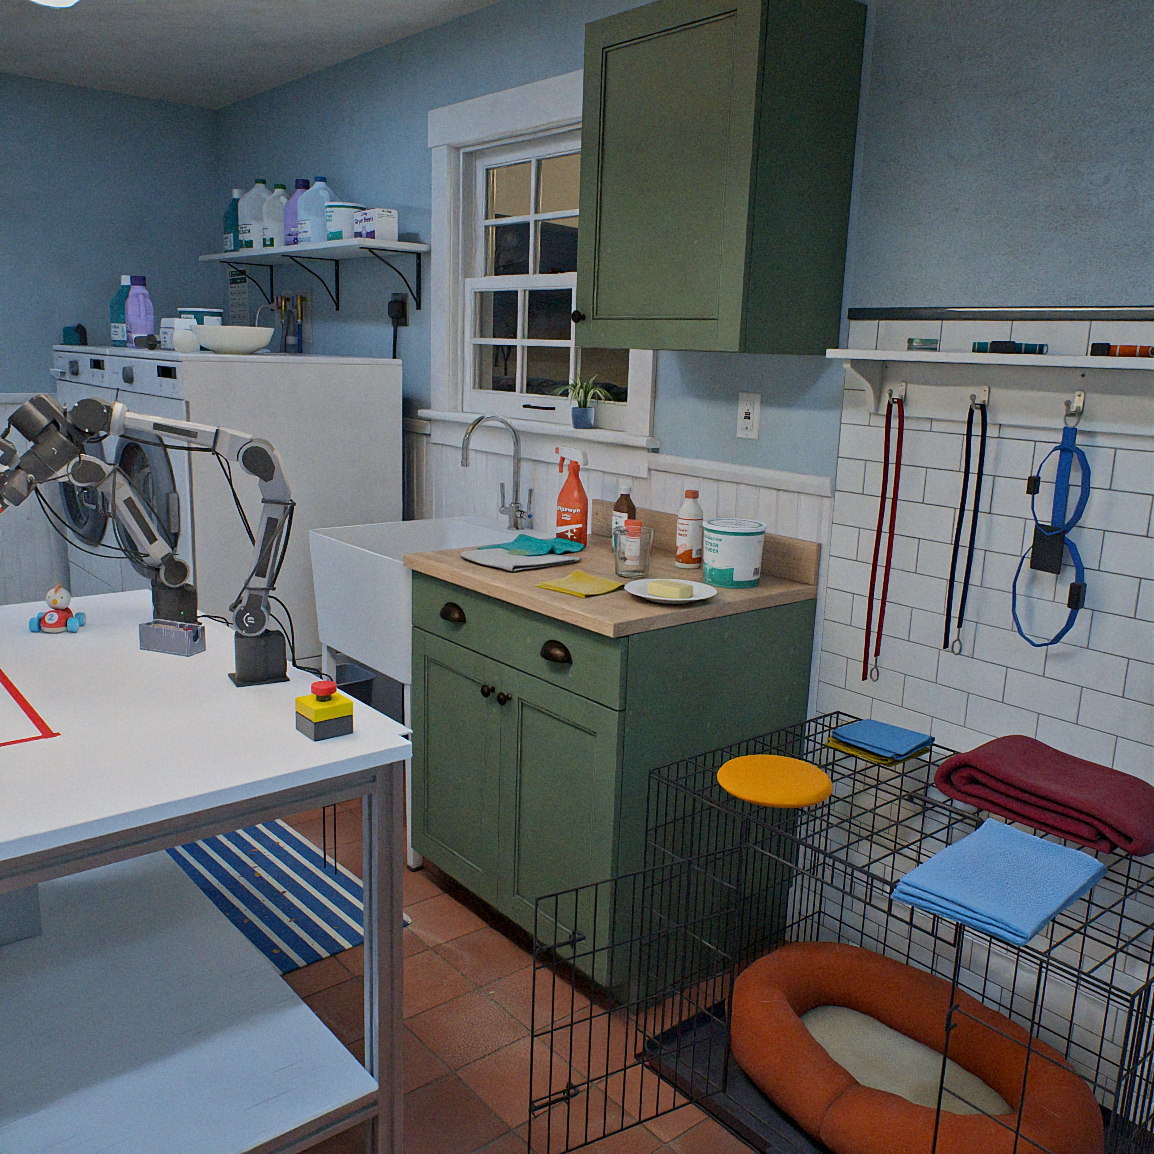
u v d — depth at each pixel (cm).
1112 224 187.9
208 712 174.7
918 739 216.7
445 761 266.3
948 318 213.3
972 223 207.9
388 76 364.7
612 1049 220.6
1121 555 192.9
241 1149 159.6
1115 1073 204.4
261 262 435.2
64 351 411.9
